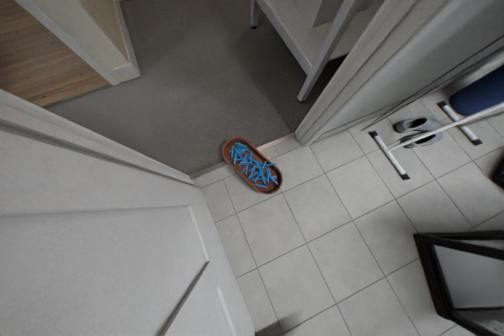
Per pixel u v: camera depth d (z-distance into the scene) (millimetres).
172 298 274
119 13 1064
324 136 810
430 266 656
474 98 806
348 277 673
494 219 733
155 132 874
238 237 721
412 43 294
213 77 977
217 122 888
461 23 320
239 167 779
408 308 641
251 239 718
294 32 753
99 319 162
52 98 944
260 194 774
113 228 223
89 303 159
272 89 948
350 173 800
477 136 850
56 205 160
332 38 555
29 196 143
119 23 986
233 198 770
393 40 308
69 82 976
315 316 636
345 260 691
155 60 1020
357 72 400
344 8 478
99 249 192
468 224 728
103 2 884
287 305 647
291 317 636
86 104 930
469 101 826
